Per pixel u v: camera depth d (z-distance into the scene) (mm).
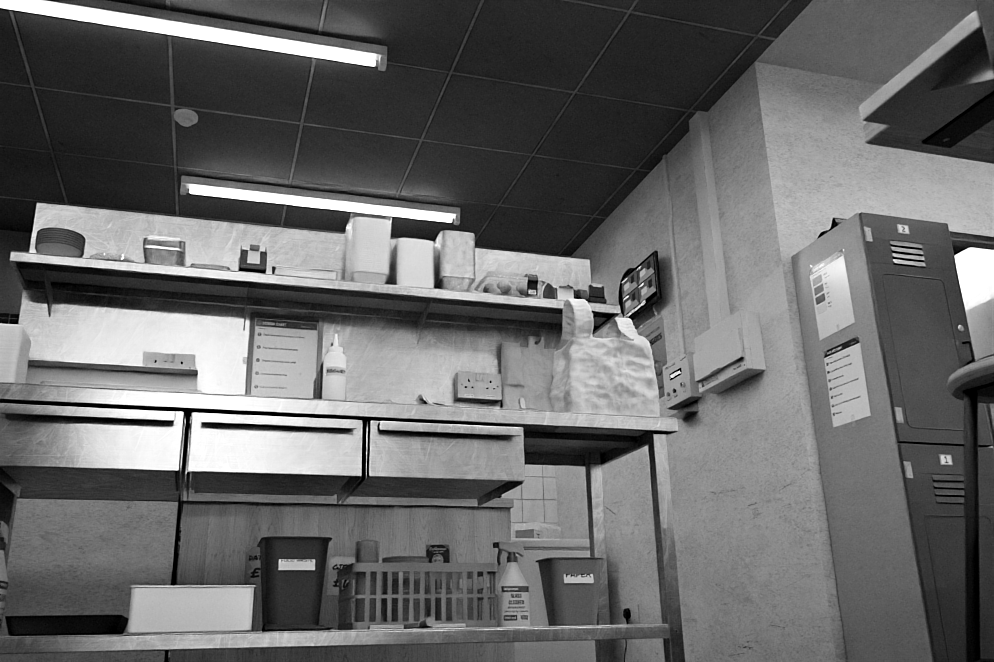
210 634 2066
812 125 4074
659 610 4561
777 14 3786
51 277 2604
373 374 2899
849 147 4098
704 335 4154
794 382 3633
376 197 5245
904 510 3062
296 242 2964
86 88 4170
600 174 5048
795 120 4054
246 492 2561
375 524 3728
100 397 2132
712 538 4134
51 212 2763
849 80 4234
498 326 3075
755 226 3987
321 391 2407
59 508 3419
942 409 3208
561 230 5722
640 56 4037
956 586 2991
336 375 2341
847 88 4213
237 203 5276
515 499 5944
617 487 5139
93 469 2108
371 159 4835
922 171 4185
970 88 1102
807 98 4118
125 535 3456
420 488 2565
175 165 4848
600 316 3036
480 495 2710
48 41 3844
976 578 1542
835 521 3394
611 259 5458
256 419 2207
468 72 4121
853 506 3305
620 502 5087
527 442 2723
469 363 3007
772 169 3923
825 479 3467
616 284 5360
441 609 2421
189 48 3911
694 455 4344
